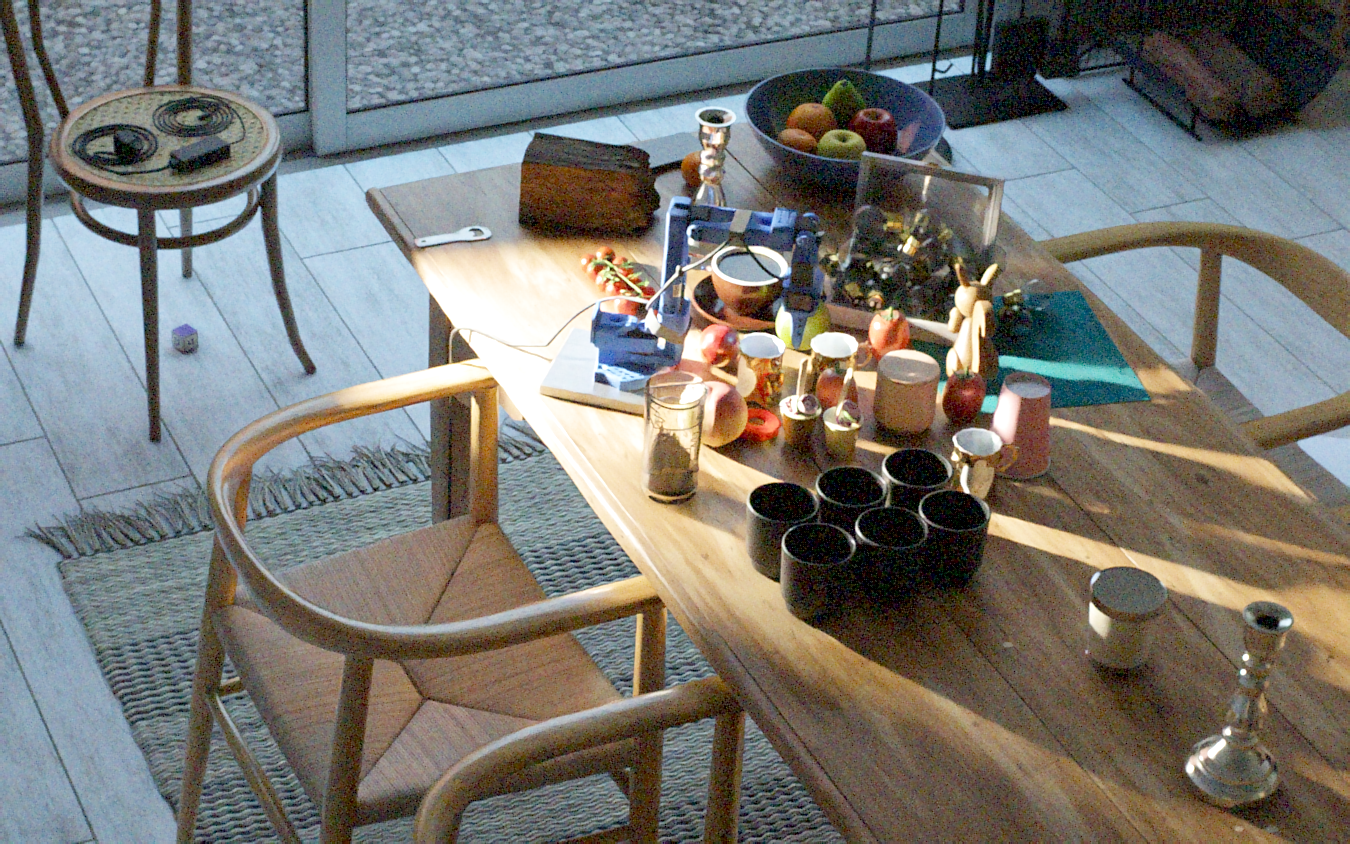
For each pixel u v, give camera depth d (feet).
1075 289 12.563
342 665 11.746
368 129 18.393
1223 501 11.220
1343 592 10.742
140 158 15.124
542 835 12.981
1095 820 9.560
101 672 13.825
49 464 15.297
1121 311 17.289
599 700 11.581
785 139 13.135
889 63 19.988
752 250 12.236
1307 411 12.189
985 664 10.257
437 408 13.332
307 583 12.107
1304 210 18.542
